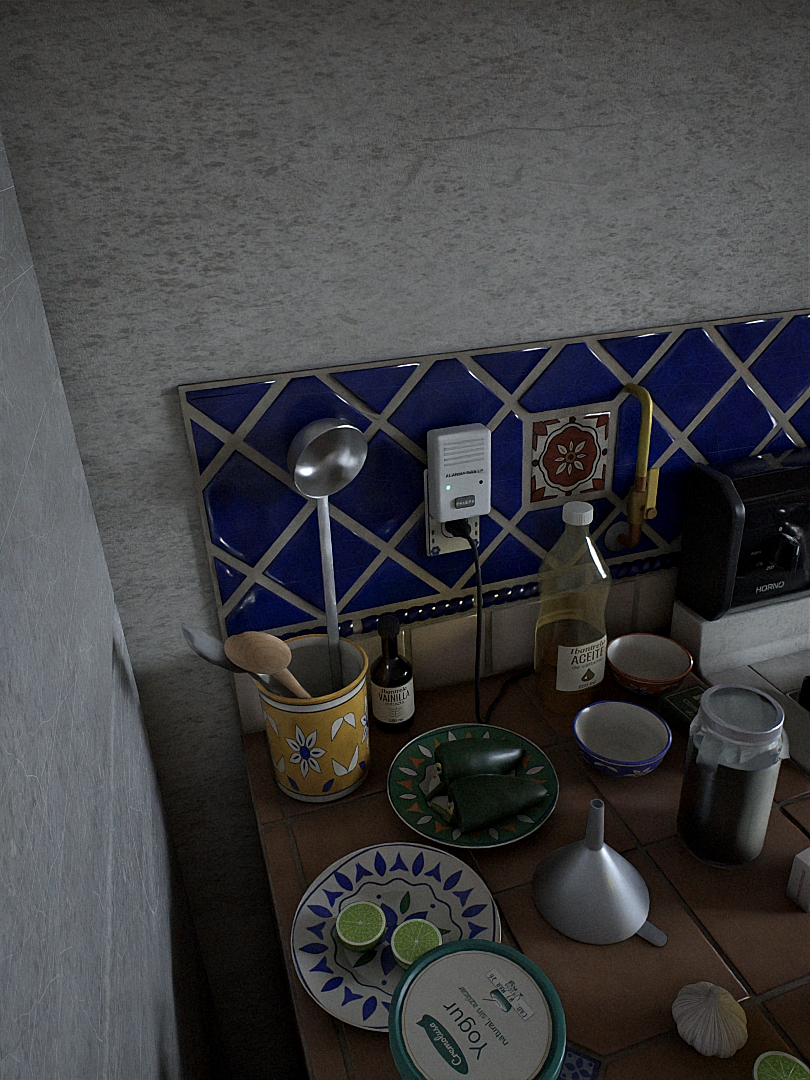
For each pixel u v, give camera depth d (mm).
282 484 854
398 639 988
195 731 962
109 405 772
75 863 399
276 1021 1234
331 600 874
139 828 663
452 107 758
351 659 886
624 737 926
